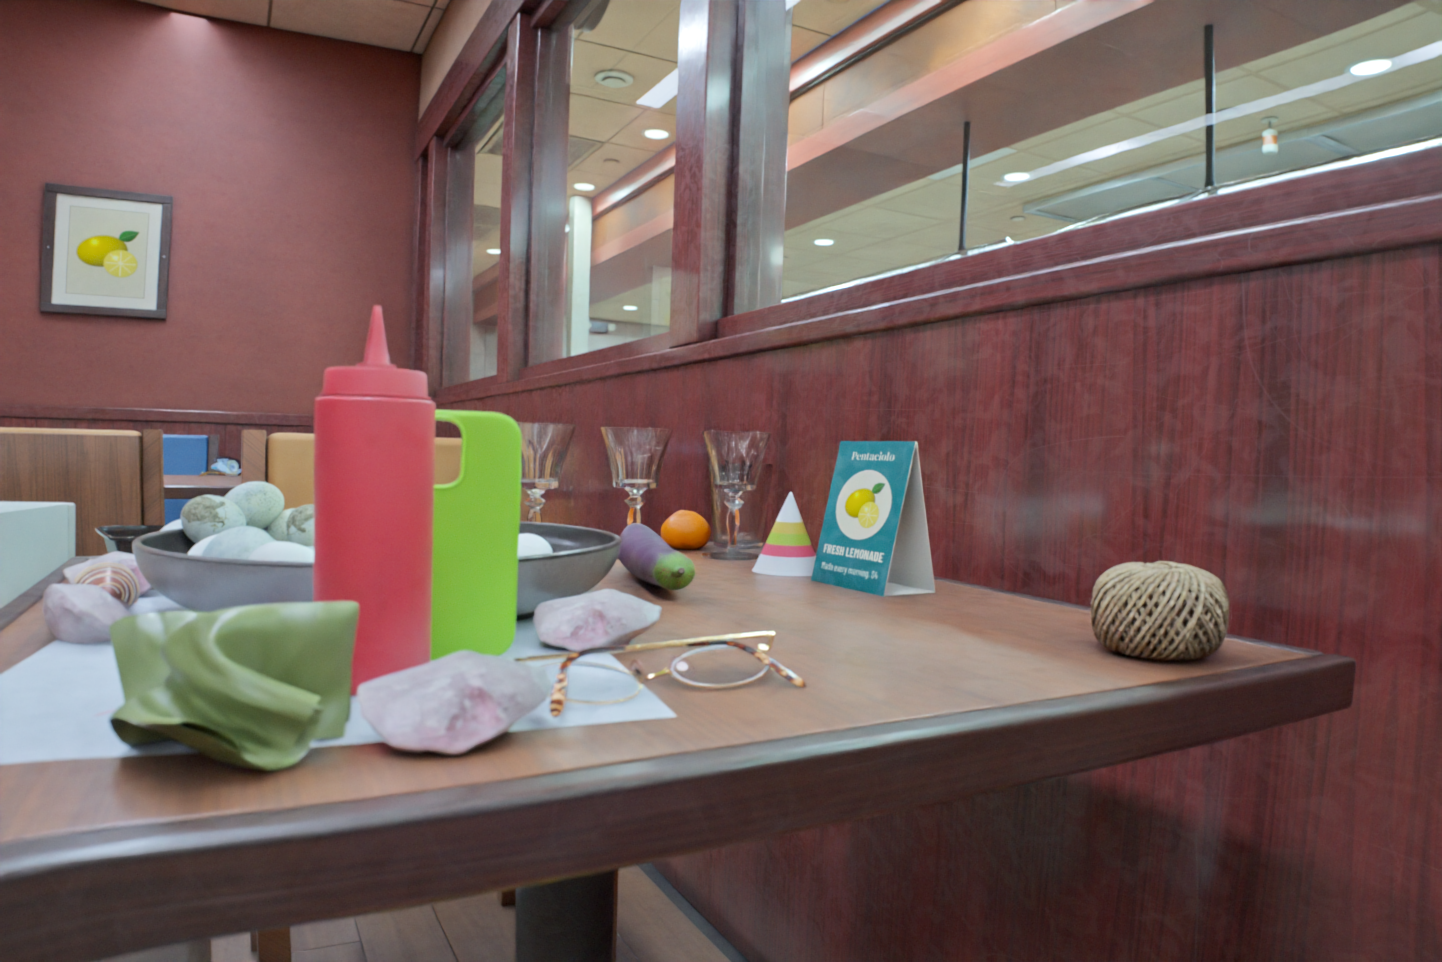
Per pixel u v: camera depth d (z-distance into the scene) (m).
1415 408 0.602
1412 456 0.604
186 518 0.634
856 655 0.533
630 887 1.614
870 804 0.375
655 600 0.708
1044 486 0.892
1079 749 0.435
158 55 3.604
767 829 0.351
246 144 3.792
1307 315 0.670
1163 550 0.777
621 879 1.644
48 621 0.495
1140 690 0.470
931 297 1.030
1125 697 0.455
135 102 3.576
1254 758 0.700
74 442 1.583
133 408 3.648
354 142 4.003
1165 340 0.778
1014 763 0.414
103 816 0.268
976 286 0.968
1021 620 0.669
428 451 0.432
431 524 0.439
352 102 3.987
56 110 3.450
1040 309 0.900
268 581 0.492
